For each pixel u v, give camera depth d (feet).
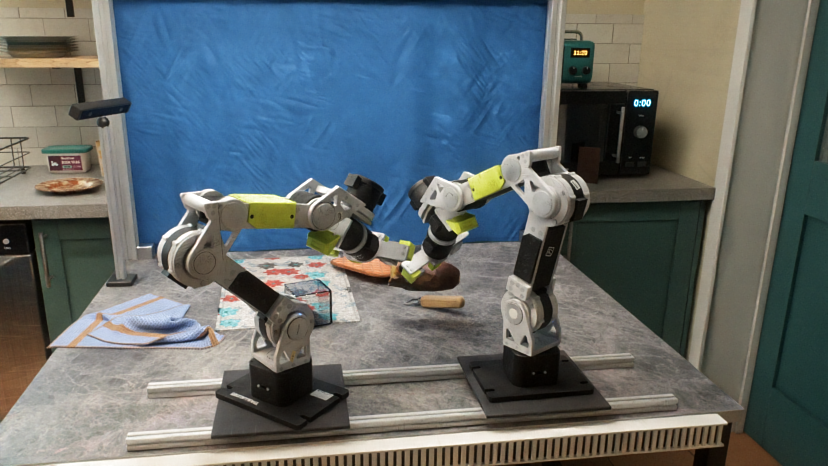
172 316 4.824
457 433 3.512
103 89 5.627
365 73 6.056
